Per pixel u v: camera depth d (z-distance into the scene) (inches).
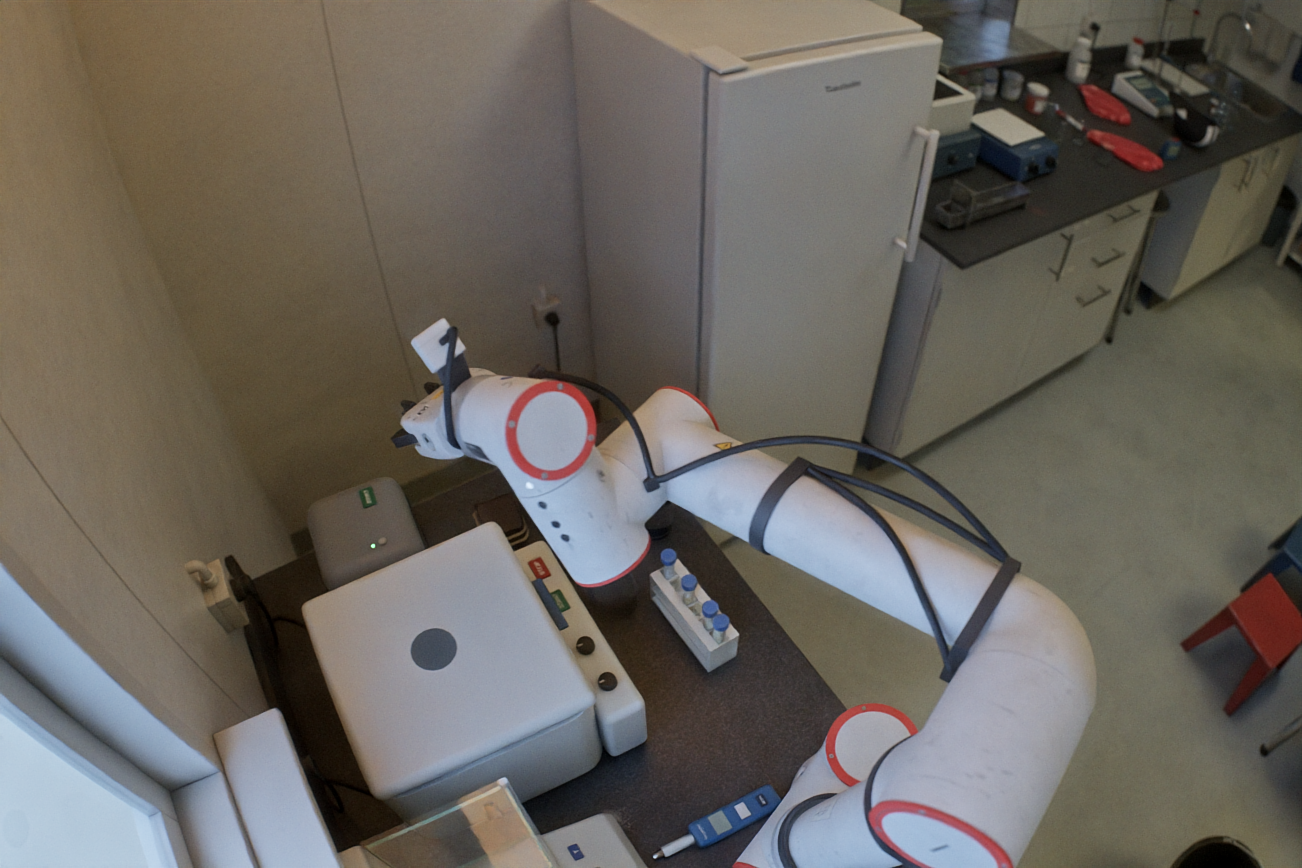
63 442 25.70
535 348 94.18
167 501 39.69
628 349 87.79
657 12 60.68
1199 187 106.67
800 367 79.44
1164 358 118.64
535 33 67.83
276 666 46.65
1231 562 92.58
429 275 79.61
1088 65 104.64
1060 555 94.49
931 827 19.53
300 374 78.18
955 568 24.93
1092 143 93.43
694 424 30.20
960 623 24.44
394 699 36.33
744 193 60.33
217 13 50.45
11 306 23.41
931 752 20.67
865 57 56.98
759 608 50.65
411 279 78.70
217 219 62.34
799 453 90.26
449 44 64.16
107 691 21.76
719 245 62.74
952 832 19.01
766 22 59.41
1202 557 93.37
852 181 65.68
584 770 42.61
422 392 89.08
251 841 26.38
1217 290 132.00
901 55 58.64
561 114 75.37
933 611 24.64
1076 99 102.66
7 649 18.16
